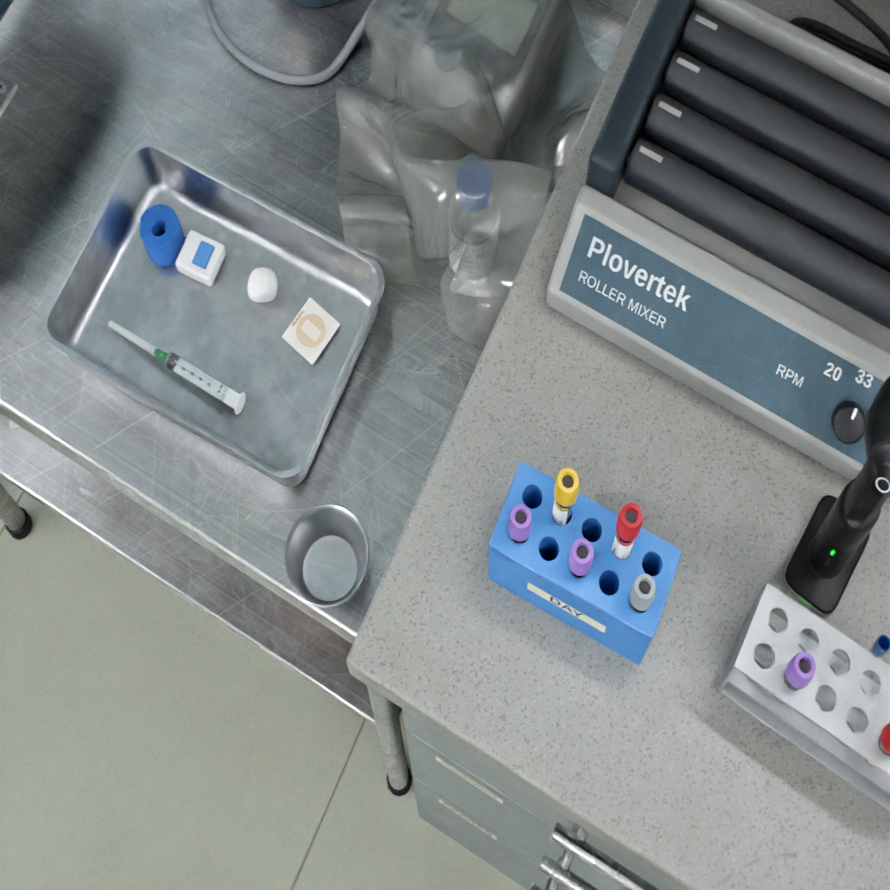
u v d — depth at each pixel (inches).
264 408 41.29
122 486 40.63
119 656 68.48
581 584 31.98
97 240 41.77
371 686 34.48
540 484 32.84
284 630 57.40
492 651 33.92
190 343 42.03
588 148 39.00
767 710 33.30
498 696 33.53
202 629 68.98
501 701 33.49
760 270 35.68
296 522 38.61
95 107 45.04
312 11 46.41
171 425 41.12
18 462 59.97
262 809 65.92
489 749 33.08
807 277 34.74
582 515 32.57
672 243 35.32
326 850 65.25
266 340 42.07
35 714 67.45
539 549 32.91
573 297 36.14
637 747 33.11
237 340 42.07
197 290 42.66
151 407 40.85
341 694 56.48
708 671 33.77
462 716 33.36
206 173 42.11
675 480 35.51
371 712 56.22
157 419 41.19
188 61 45.68
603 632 33.08
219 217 43.49
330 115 44.96
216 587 58.04
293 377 41.65
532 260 37.73
